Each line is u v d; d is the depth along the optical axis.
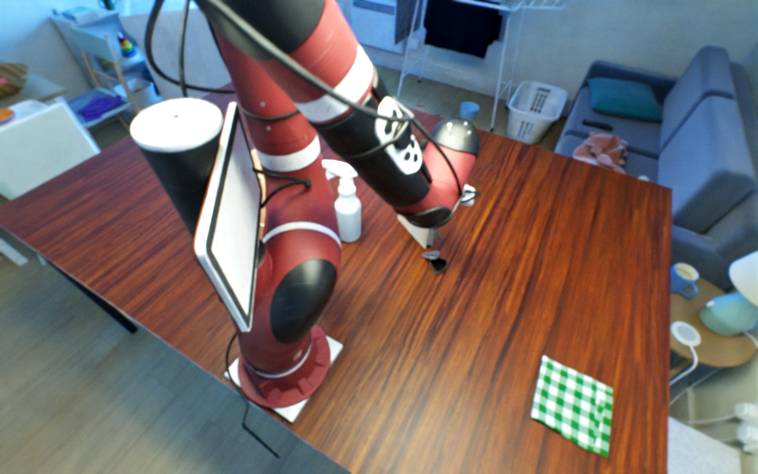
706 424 1.317
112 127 2.871
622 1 2.482
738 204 1.386
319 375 0.768
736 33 2.308
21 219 1.077
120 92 2.961
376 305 0.913
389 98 0.381
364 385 0.781
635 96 2.257
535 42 2.911
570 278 0.984
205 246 0.303
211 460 1.388
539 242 1.068
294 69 0.248
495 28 2.452
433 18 2.590
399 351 0.834
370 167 0.418
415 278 0.971
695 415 1.388
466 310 0.910
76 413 1.486
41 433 1.434
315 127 0.375
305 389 0.742
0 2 2.225
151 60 0.349
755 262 1.058
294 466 1.382
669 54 2.542
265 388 0.707
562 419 0.741
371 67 0.361
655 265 1.021
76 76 2.718
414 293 0.939
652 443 0.720
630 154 2.053
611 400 0.771
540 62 2.989
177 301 0.906
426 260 1.013
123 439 1.428
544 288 0.960
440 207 0.526
